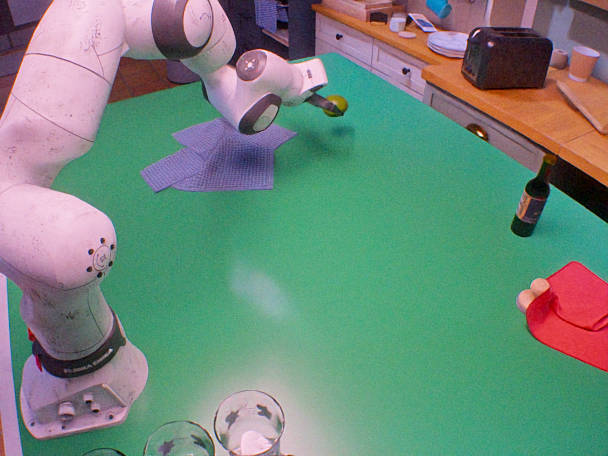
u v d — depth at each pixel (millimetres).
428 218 991
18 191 439
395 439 617
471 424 629
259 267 883
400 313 793
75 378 583
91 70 457
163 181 1099
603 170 1044
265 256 906
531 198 872
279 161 1170
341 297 823
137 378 670
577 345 722
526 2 1681
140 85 3630
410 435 621
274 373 705
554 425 616
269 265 887
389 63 2081
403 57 1967
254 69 844
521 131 1244
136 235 958
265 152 1183
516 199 1041
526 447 594
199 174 1091
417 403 660
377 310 799
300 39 2605
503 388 671
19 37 4690
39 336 528
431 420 637
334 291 835
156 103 1454
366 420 642
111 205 1039
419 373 700
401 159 1174
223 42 695
